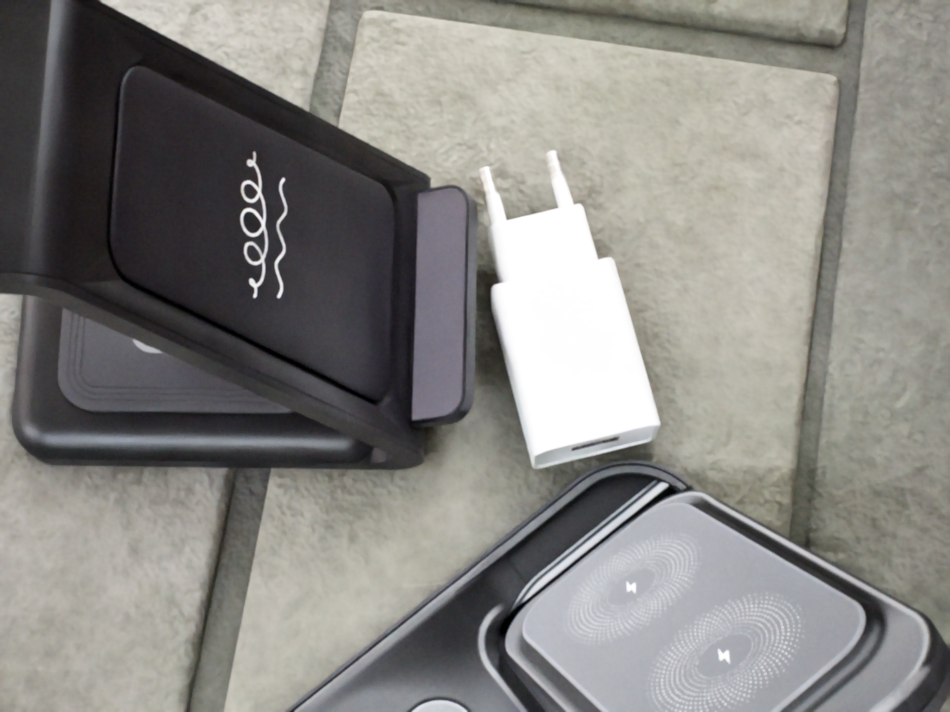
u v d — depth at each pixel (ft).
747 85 1.602
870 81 1.603
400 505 1.502
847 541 1.488
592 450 1.495
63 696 1.462
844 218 1.574
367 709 1.416
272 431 1.483
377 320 1.425
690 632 1.242
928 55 1.608
